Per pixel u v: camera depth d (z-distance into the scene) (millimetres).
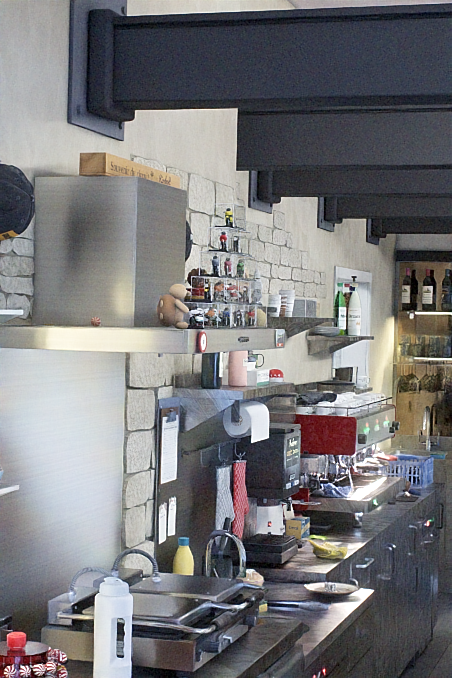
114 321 3502
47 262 3552
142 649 3398
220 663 3536
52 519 3725
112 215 3501
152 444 4448
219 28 3748
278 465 5297
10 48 3413
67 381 3794
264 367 6893
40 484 3644
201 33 3762
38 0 3558
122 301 3496
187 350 3199
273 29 3706
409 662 7578
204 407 4629
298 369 7560
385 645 6576
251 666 3531
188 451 4691
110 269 3504
